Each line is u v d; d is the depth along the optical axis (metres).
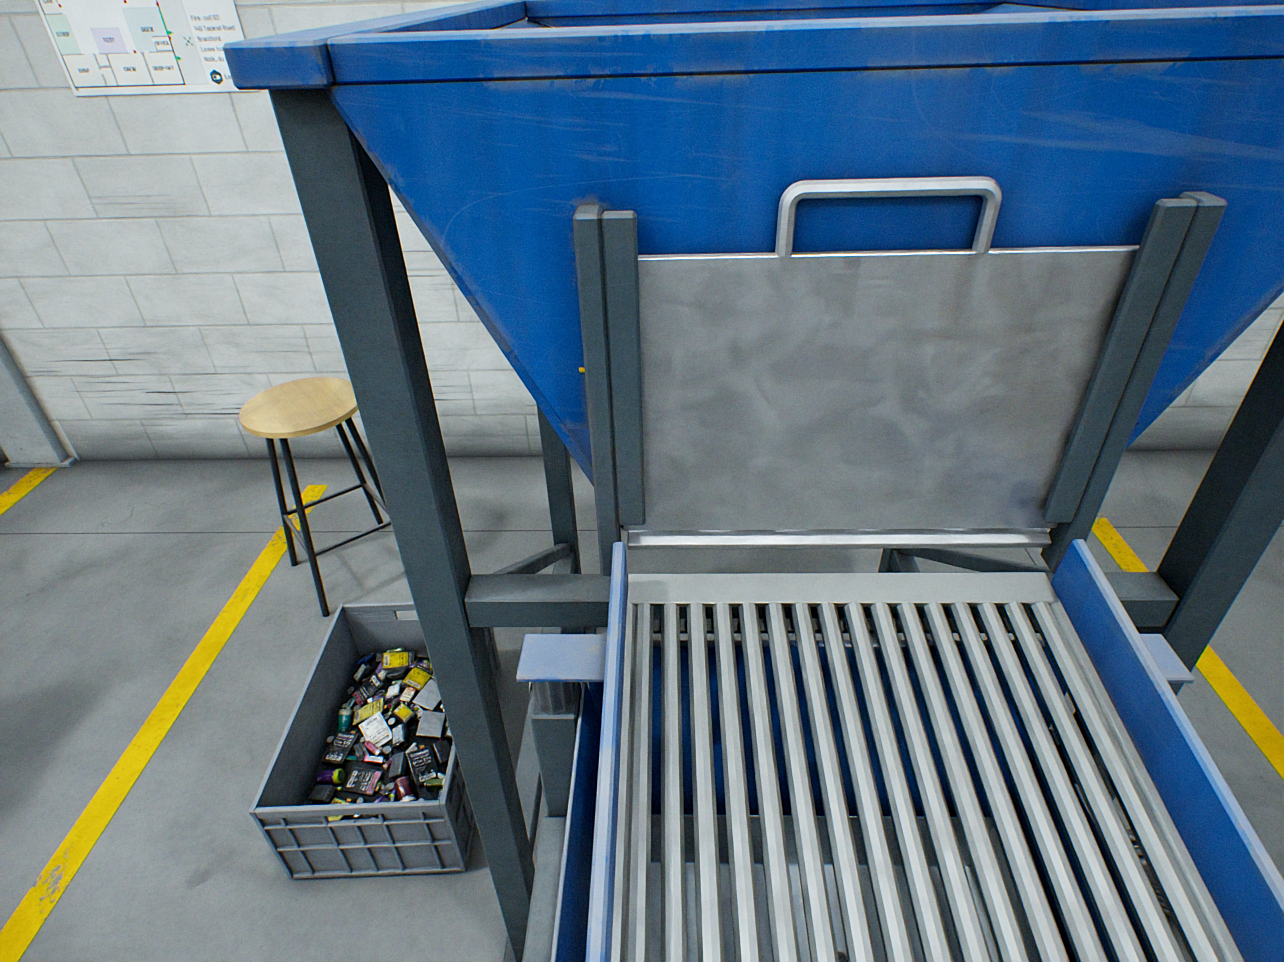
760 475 0.725
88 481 3.009
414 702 1.874
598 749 0.830
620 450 0.693
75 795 1.836
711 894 0.550
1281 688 2.001
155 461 3.119
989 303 0.618
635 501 0.728
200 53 2.244
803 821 0.588
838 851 0.571
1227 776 1.792
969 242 0.602
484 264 0.623
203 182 2.468
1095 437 0.672
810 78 0.537
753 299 0.621
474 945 1.526
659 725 0.884
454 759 1.575
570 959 0.623
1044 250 0.592
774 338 0.641
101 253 2.617
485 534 2.651
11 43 2.245
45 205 2.525
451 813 1.537
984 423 0.685
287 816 1.497
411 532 0.829
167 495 2.910
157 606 2.389
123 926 1.577
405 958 1.510
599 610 0.900
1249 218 0.586
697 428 0.696
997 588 0.756
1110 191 0.577
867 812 0.592
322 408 2.105
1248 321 0.641
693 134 0.560
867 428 0.691
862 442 0.700
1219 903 0.529
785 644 0.714
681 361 0.656
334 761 1.756
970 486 0.726
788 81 0.538
